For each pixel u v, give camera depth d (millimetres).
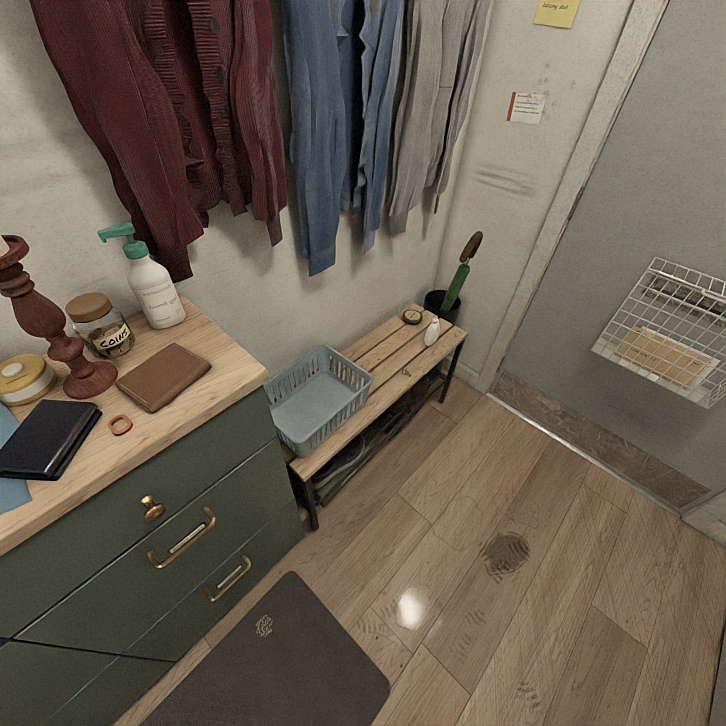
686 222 895
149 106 462
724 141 775
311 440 923
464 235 1372
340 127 708
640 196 935
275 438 713
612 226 1017
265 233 789
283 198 724
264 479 767
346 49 665
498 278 1366
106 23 387
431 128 943
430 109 866
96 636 609
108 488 460
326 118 670
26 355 521
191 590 785
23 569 424
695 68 748
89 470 437
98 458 449
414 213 1189
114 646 669
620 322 1137
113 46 401
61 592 492
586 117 926
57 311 445
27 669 520
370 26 637
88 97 427
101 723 800
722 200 827
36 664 529
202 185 604
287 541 1086
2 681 493
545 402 1515
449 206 1340
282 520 966
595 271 1112
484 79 1046
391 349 1285
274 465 767
